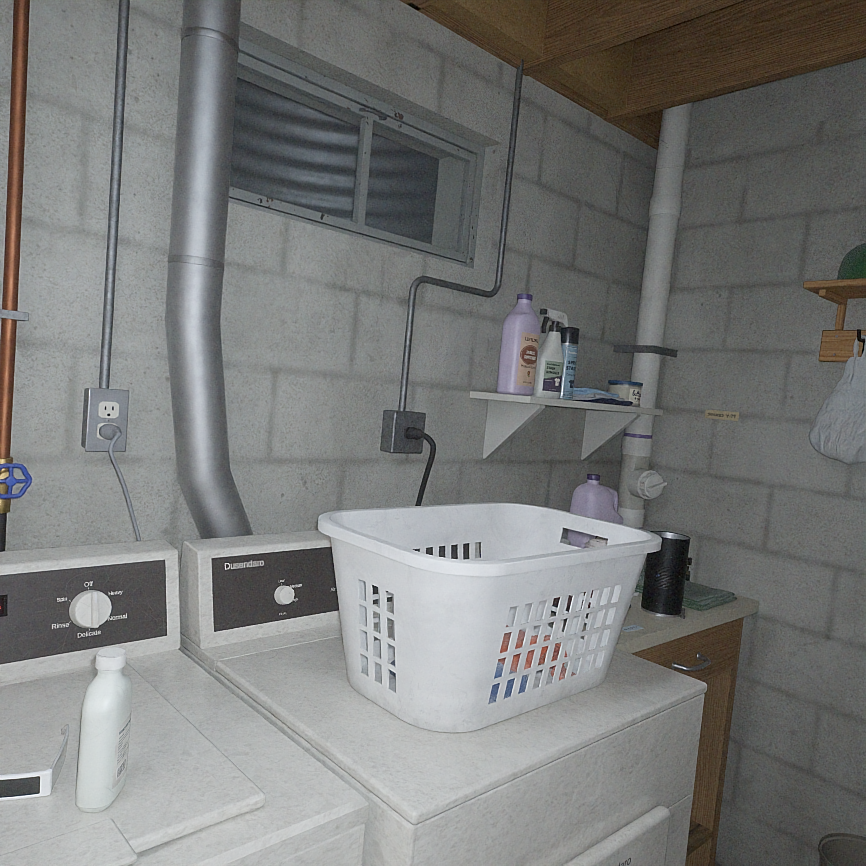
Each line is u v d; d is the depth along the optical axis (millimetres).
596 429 2323
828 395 2067
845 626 2023
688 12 1600
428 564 953
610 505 2248
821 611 2069
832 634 2047
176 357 1332
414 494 1879
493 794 939
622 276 2404
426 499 1911
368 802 901
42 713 955
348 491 1731
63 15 1214
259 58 1518
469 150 1953
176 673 1154
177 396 1348
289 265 1551
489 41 1847
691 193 2389
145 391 1374
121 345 1335
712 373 2320
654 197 2325
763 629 2187
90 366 1303
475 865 930
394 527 1308
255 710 1114
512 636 1047
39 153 1211
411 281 1788
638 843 1165
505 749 1005
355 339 1692
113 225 1283
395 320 1767
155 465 1404
